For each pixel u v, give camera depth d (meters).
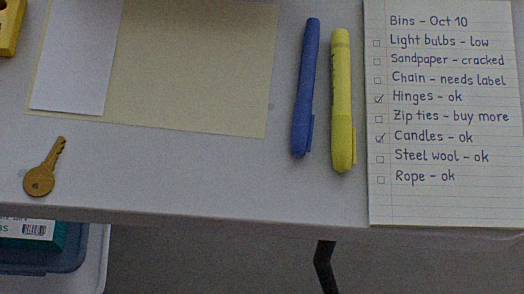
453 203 0.612
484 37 0.662
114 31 0.666
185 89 0.650
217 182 0.623
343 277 1.344
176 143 0.634
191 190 0.620
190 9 0.675
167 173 0.625
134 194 0.619
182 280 1.338
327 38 0.668
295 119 0.629
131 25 0.669
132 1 0.677
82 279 1.217
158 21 0.671
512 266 1.354
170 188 0.621
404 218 0.608
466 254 1.360
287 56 0.662
